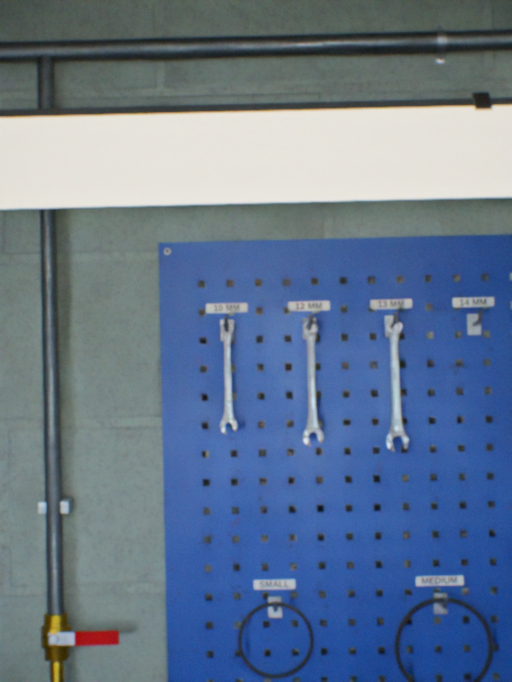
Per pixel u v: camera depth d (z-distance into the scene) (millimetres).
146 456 1905
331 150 1711
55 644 1833
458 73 1917
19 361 1910
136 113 1732
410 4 1920
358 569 1868
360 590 1868
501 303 1877
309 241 1881
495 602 1866
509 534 1869
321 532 1870
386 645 1865
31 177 1726
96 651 1898
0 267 1913
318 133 1713
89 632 1832
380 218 1912
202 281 1912
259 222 1913
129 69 1919
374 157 1714
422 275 1879
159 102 1918
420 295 1878
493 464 1871
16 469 1905
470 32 1868
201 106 1741
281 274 1880
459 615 1866
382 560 1869
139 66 1919
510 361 1875
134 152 1712
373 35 1867
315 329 1844
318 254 1880
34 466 1905
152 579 1900
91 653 1898
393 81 1919
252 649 1866
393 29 1919
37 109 1744
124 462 1905
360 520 1870
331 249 1881
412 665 1865
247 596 1868
